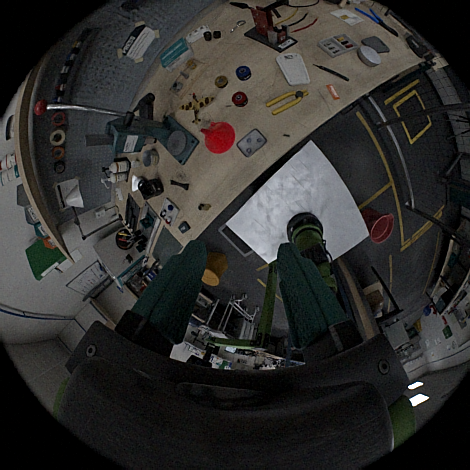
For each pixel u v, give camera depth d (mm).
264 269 1773
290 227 507
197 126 340
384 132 529
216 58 181
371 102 388
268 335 289
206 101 270
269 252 650
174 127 336
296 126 274
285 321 2462
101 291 1245
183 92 260
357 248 1211
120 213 748
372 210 887
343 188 400
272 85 220
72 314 562
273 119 282
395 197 765
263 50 144
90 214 518
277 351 3284
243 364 2296
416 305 1133
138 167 487
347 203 421
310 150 378
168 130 329
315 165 399
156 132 293
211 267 1574
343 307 1058
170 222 573
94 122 185
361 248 1191
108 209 667
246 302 2366
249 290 2120
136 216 674
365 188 892
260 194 522
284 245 86
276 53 144
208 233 1731
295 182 457
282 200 508
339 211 449
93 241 683
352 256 1281
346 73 116
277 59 153
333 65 116
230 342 338
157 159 428
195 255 79
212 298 2686
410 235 813
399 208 784
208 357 336
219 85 234
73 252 462
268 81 214
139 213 652
